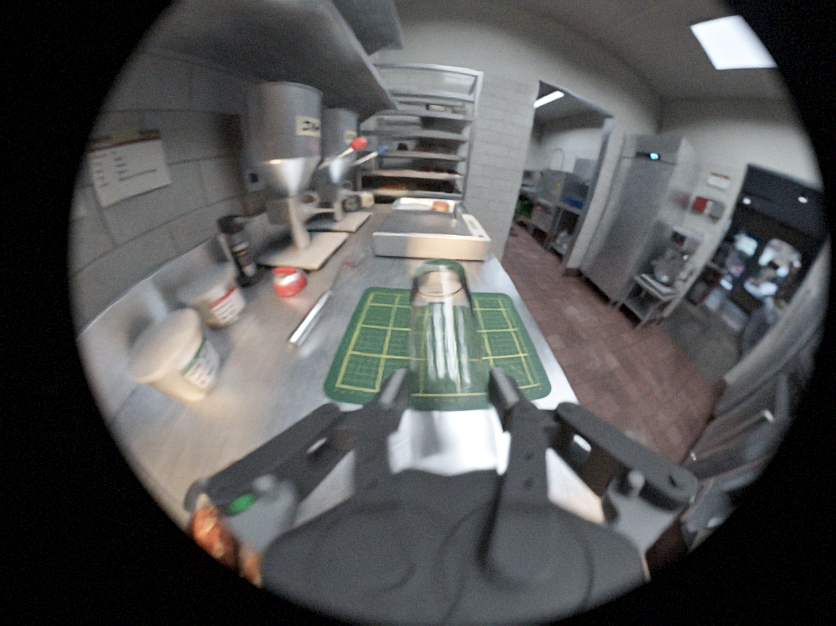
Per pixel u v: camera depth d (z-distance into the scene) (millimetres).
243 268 255
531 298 1753
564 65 945
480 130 1276
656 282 1227
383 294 323
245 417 95
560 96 2114
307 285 312
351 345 220
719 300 1912
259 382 136
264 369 152
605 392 841
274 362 166
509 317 305
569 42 810
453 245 449
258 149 210
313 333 224
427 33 806
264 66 176
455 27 788
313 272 352
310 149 287
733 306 1666
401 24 739
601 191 1612
